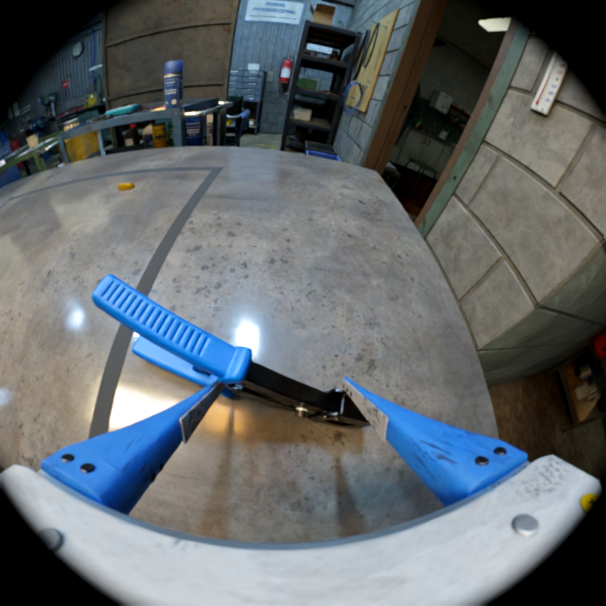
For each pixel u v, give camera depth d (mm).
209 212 339
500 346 453
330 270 306
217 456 150
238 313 238
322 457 166
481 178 432
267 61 2246
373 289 300
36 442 88
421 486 154
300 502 138
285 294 266
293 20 1630
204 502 123
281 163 525
